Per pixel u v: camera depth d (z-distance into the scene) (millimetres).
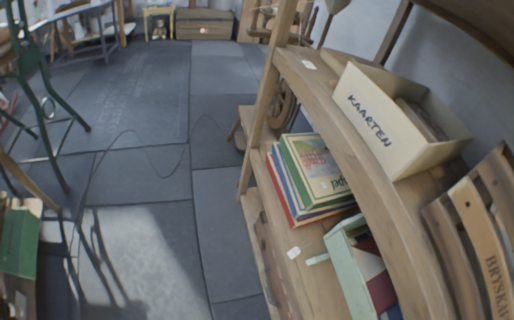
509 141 188
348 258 333
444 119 305
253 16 552
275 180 573
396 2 416
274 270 614
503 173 73
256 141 656
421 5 300
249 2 2098
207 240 846
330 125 261
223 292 704
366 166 207
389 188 192
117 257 675
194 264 759
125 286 603
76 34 1620
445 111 300
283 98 871
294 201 475
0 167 469
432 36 345
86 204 777
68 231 649
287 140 538
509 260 59
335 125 251
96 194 832
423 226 164
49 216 644
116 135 1113
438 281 119
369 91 217
